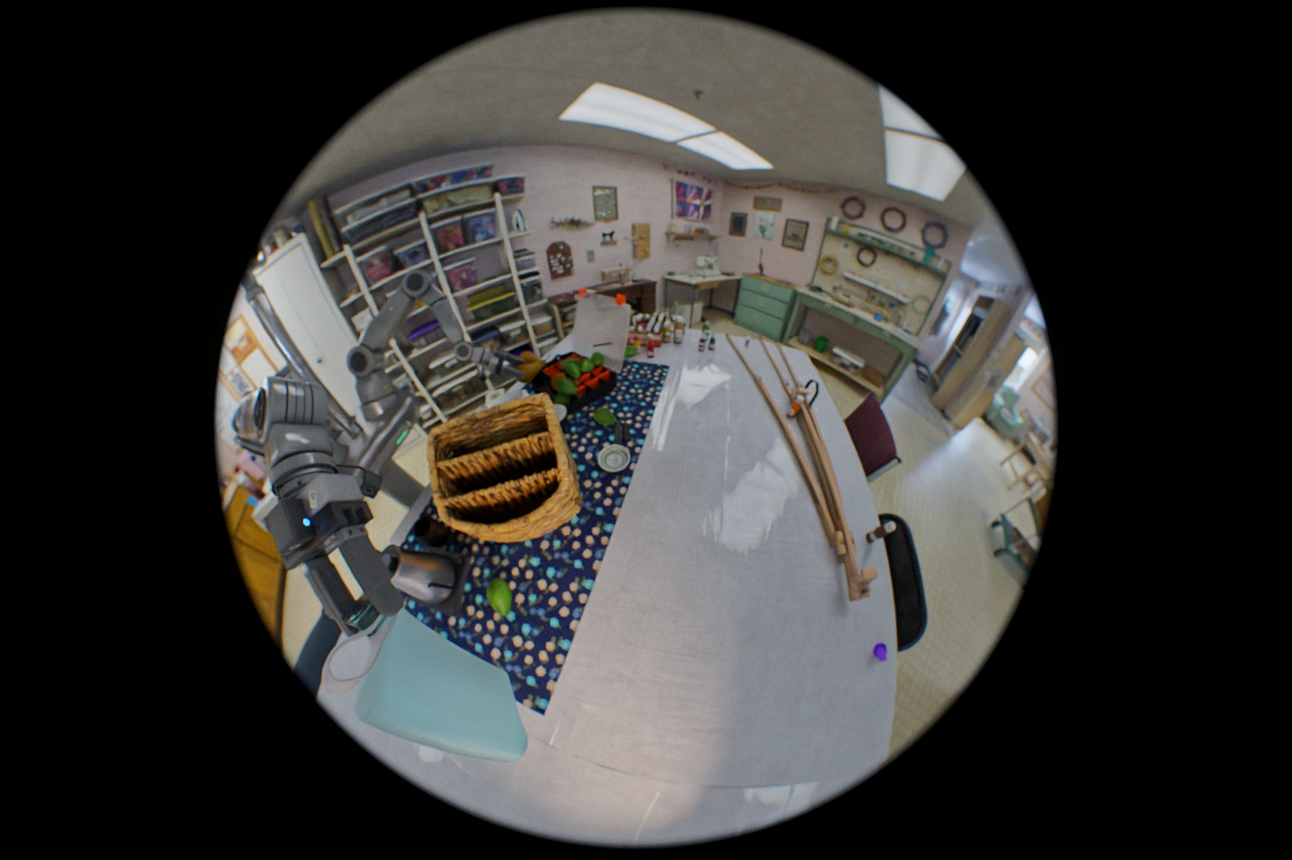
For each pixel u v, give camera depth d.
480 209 1.173
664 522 0.541
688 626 0.369
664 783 0.126
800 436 0.715
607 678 0.296
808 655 0.278
